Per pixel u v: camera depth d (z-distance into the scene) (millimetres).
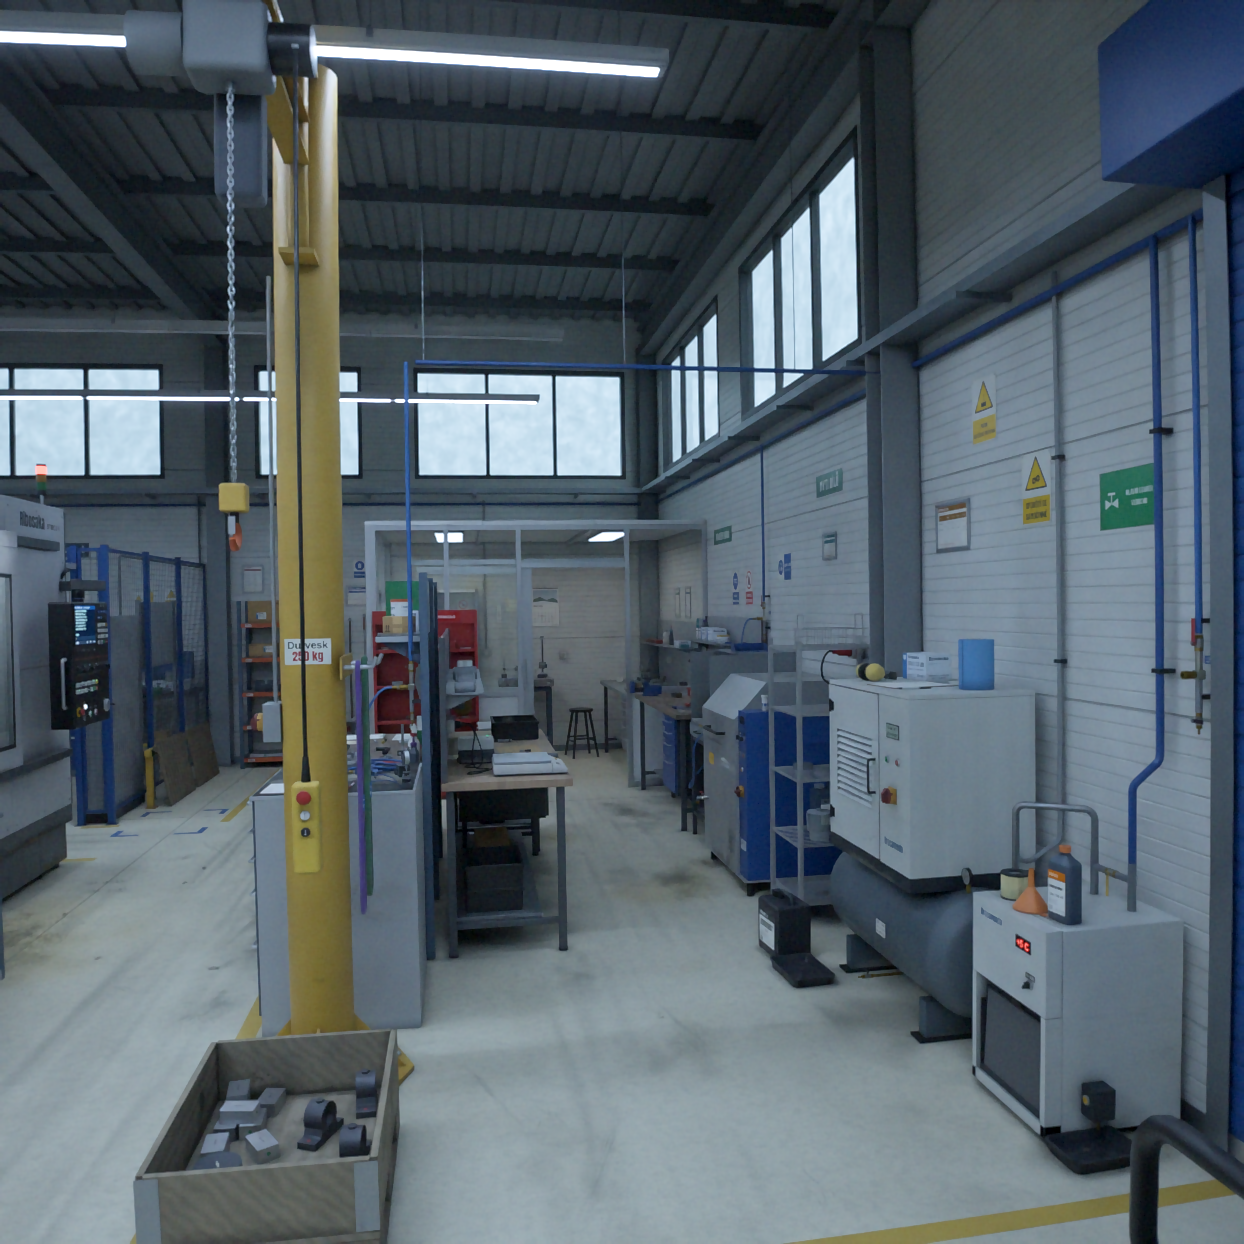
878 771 4073
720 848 6286
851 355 5289
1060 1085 3046
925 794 3795
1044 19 3817
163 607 9492
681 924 5306
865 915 4276
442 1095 3464
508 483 11581
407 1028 4029
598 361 11731
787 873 5792
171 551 10983
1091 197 3234
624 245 9358
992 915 3341
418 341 11388
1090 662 3655
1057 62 3748
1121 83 2773
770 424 7166
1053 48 3767
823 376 5704
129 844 7261
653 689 8999
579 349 11692
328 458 3503
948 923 3699
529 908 5019
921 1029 3859
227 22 2284
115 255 8904
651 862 6595
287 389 3459
